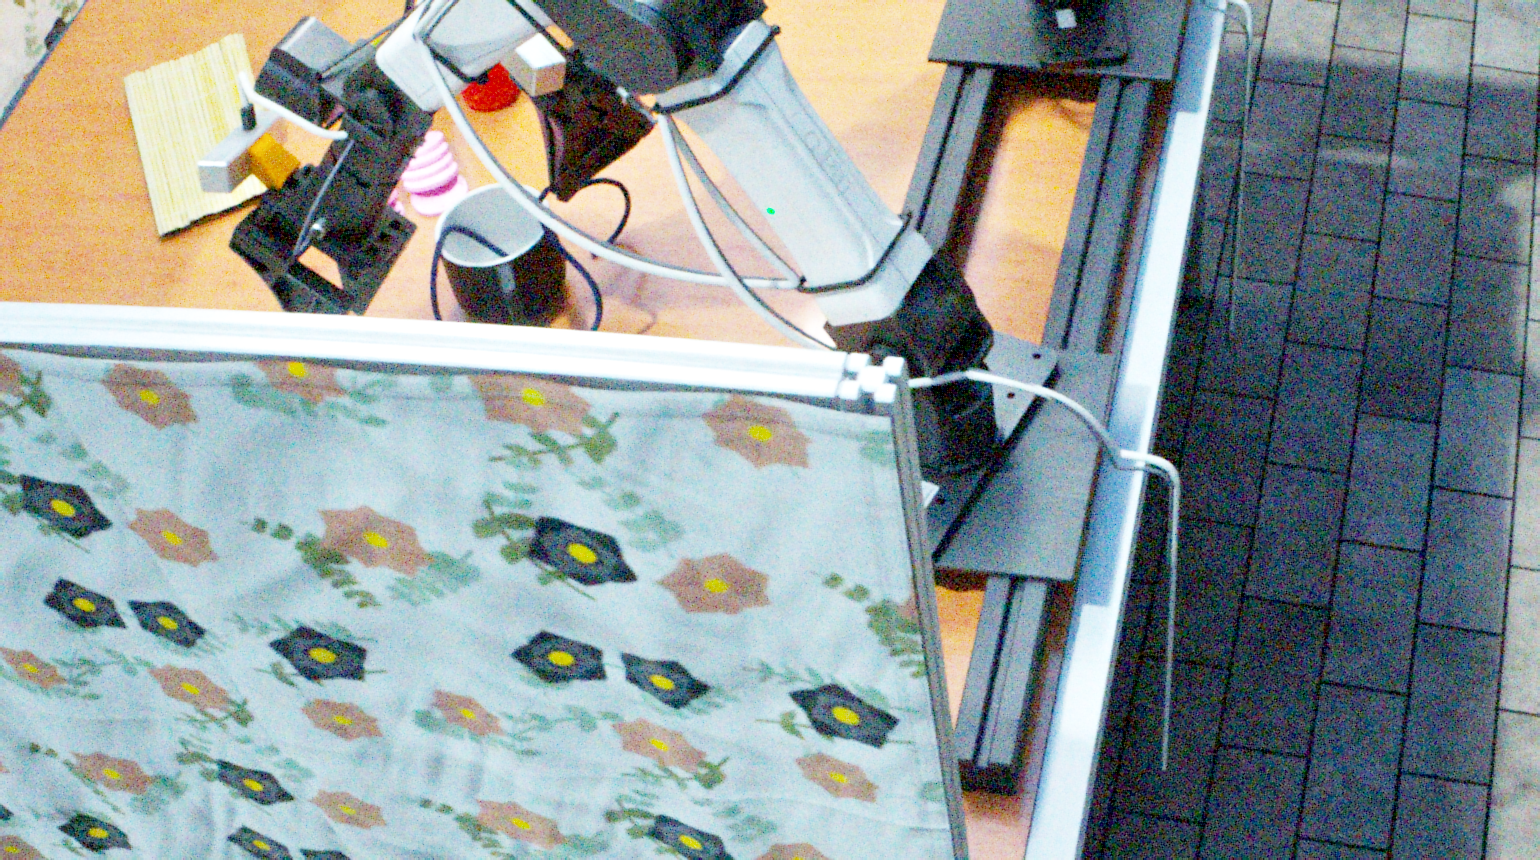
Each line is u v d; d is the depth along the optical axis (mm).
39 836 1118
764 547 750
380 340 694
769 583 772
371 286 1412
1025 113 1570
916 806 908
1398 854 2133
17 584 850
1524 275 2534
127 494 771
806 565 755
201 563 808
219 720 945
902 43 1616
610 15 1032
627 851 1012
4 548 824
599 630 823
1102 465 1397
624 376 677
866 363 677
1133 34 1550
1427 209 2592
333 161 1274
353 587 817
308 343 689
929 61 1542
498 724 901
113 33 1676
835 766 893
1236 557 2319
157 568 823
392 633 848
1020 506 1320
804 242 1177
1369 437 2403
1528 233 2571
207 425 719
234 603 834
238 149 1275
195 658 891
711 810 944
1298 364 2460
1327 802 2164
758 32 1091
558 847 1009
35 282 1517
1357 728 2208
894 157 1547
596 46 1059
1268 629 2271
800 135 1124
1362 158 2639
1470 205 2596
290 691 900
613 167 1550
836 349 1208
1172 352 2470
